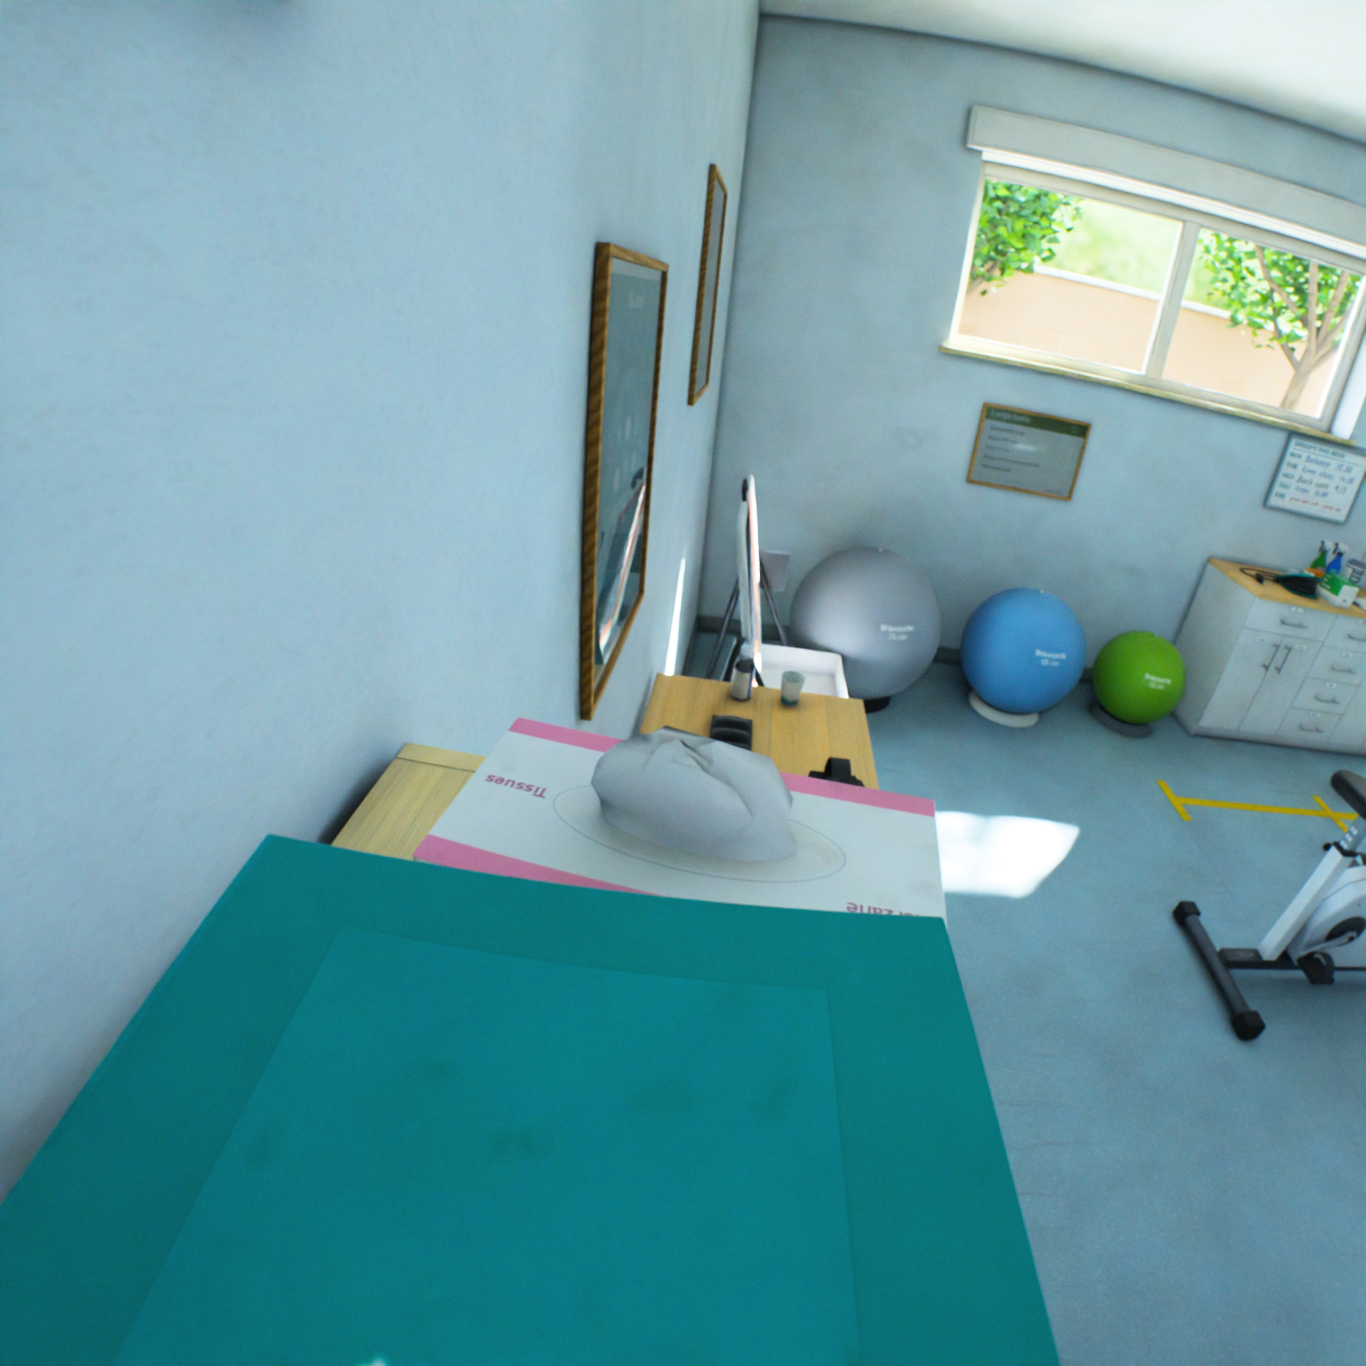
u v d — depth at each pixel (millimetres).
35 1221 96
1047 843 2610
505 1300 104
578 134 631
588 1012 163
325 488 343
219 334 242
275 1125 124
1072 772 3059
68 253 167
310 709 356
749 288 3108
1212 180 2551
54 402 175
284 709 332
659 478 1660
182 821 260
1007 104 2576
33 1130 179
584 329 798
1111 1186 1428
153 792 241
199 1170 113
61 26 141
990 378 3178
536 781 332
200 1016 143
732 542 3732
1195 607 3530
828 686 3019
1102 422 3201
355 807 417
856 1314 106
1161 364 3163
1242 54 1985
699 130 1421
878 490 3514
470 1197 119
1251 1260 1242
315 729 363
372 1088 137
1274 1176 1417
